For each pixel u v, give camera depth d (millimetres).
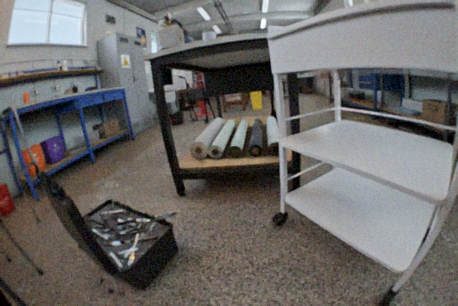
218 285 513
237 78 1881
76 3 1759
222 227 821
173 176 1075
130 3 3244
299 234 709
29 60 1159
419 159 340
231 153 1155
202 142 1282
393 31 223
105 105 2835
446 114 996
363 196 621
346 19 305
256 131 1392
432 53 168
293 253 616
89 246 326
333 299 381
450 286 162
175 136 2688
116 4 2768
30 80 1228
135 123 3140
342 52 348
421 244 416
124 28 3223
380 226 449
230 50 838
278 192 1051
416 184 258
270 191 1073
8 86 897
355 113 2857
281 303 416
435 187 224
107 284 456
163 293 468
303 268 537
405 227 397
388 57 255
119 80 2677
